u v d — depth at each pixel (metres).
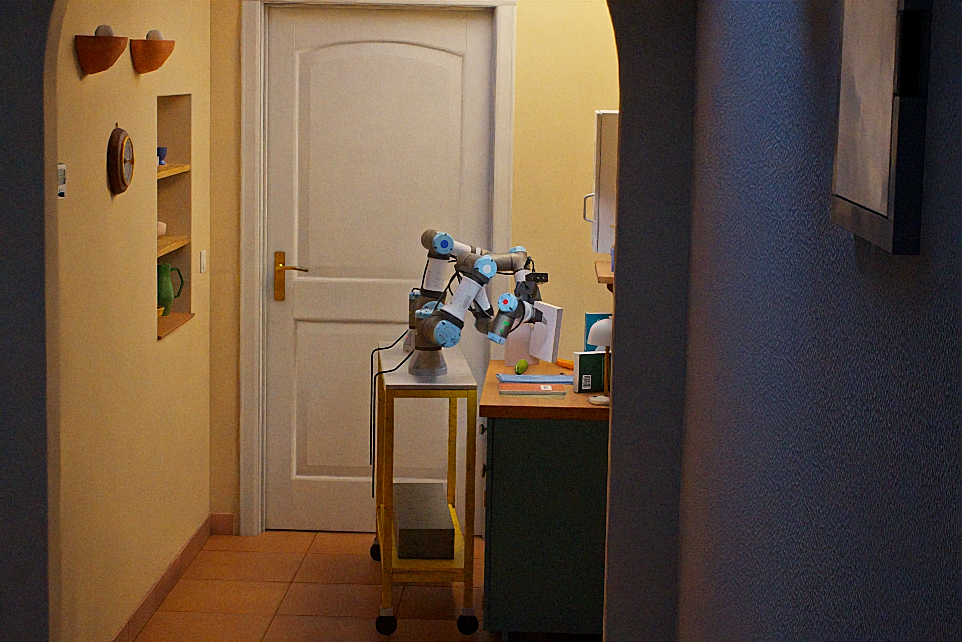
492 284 7.149
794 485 2.309
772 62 2.657
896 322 1.659
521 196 7.110
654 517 4.273
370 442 6.724
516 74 7.051
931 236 1.516
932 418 1.494
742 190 3.030
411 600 6.477
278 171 7.215
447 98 7.158
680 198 4.177
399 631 6.121
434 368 6.134
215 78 7.095
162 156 6.698
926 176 1.543
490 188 7.163
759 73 2.822
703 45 3.906
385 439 5.985
